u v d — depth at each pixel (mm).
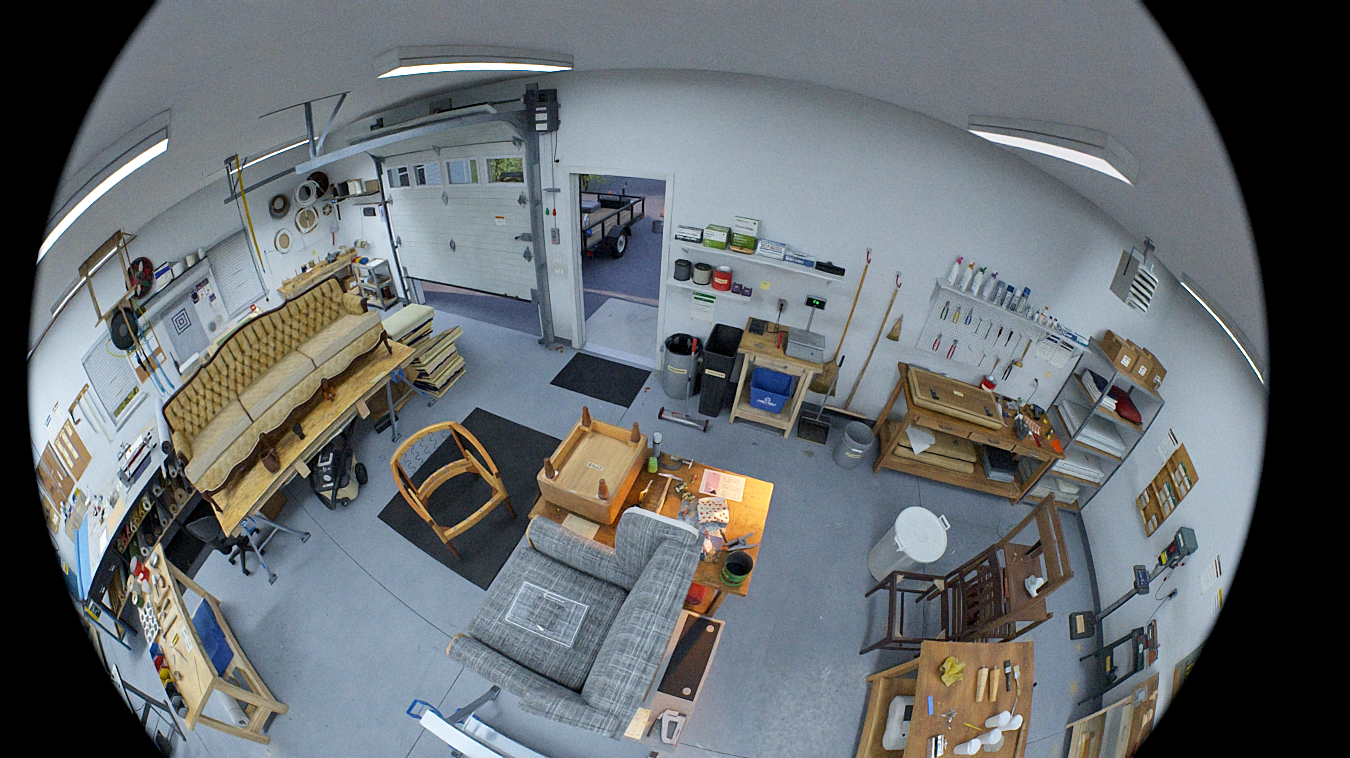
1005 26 256
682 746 1502
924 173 2140
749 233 2935
